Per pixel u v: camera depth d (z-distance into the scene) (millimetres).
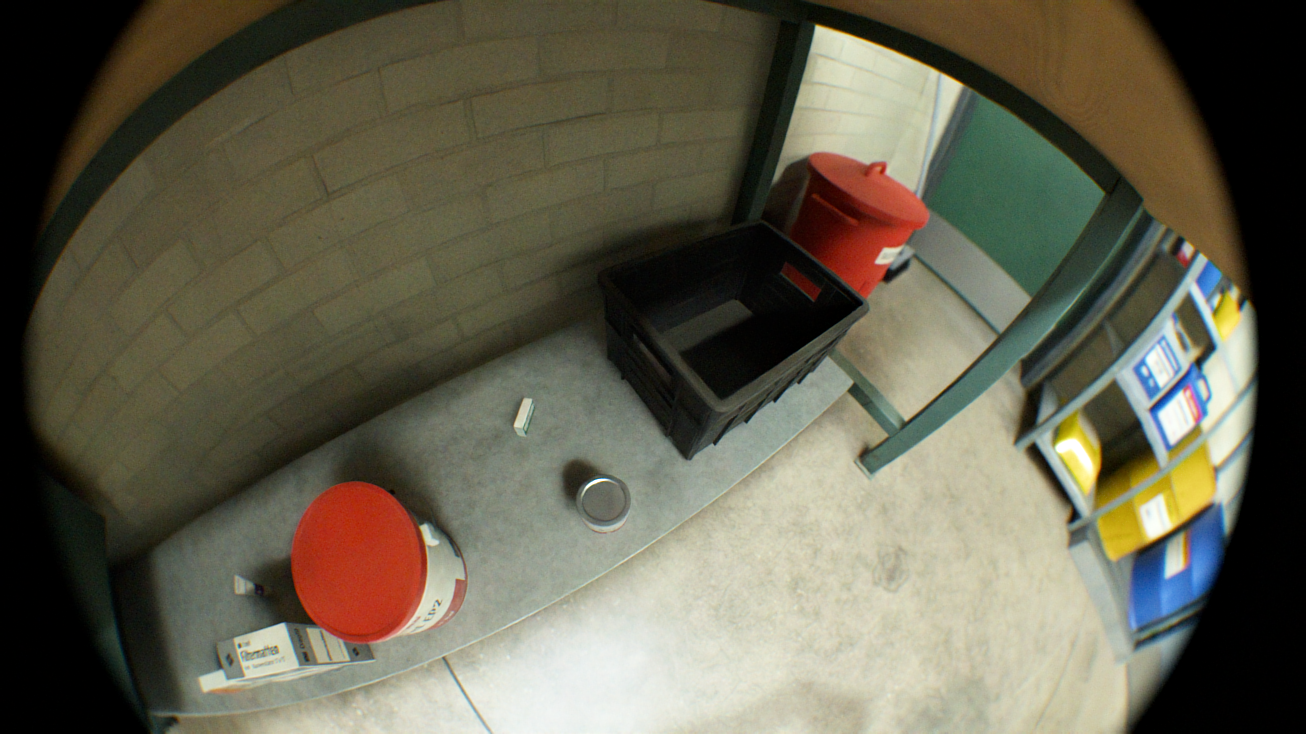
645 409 676
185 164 158
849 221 710
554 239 645
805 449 845
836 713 461
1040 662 383
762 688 514
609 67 443
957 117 852
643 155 611
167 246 189
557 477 586
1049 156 658
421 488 545
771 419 680
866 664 525
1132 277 444
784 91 558
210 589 304
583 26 371
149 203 135
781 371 474
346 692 396
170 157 133
